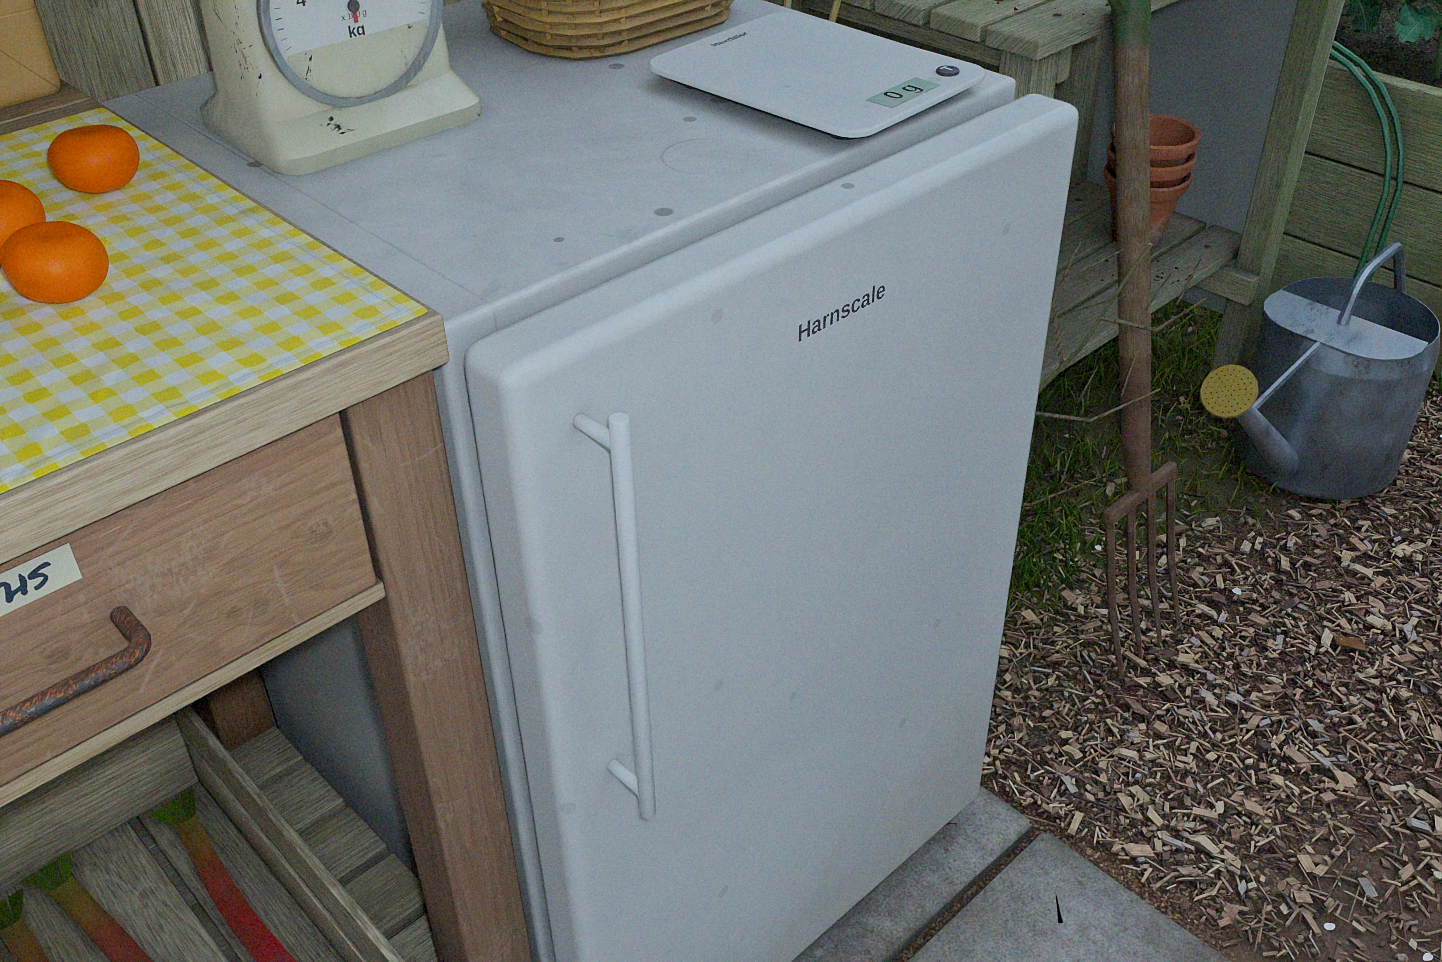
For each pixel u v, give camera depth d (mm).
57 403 665
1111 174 2039
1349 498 2010
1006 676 1731
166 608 710
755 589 1011
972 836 1534
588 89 1070
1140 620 1829
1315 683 1717
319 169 954
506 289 813
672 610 948
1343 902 1467
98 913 1208
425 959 1187
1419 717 1671
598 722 944
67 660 682
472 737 929
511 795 1028
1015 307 1101
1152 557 1724
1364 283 1898
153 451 645
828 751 1211
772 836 1206
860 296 943
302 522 748
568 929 1065
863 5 1490
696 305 826
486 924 1038
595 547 859
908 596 1190
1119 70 1420
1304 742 1641
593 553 860
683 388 852
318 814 1317
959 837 1533
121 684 711
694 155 966
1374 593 1865
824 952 1416
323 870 1106
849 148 972
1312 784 1586
